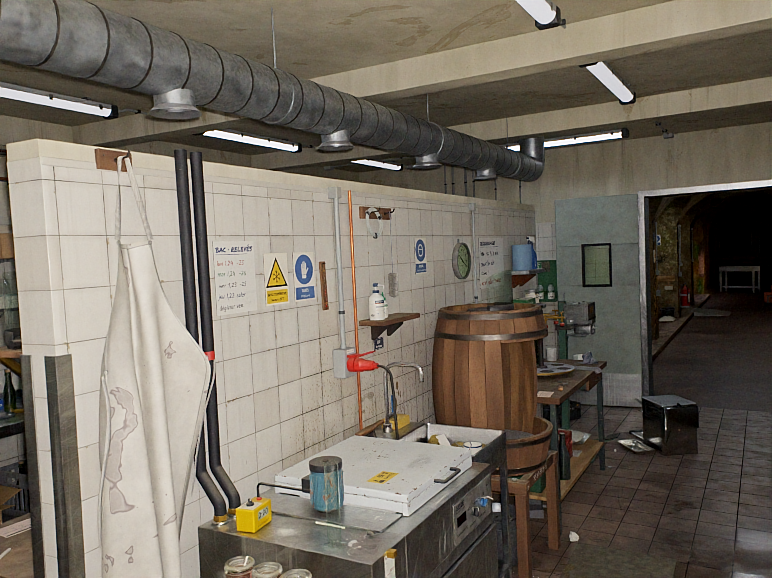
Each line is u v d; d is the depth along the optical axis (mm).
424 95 4536
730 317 14540
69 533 1902
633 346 6975
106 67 2042
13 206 1918
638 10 3070
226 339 2460
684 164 6740
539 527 4160
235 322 2503
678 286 14214
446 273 4184
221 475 2335
